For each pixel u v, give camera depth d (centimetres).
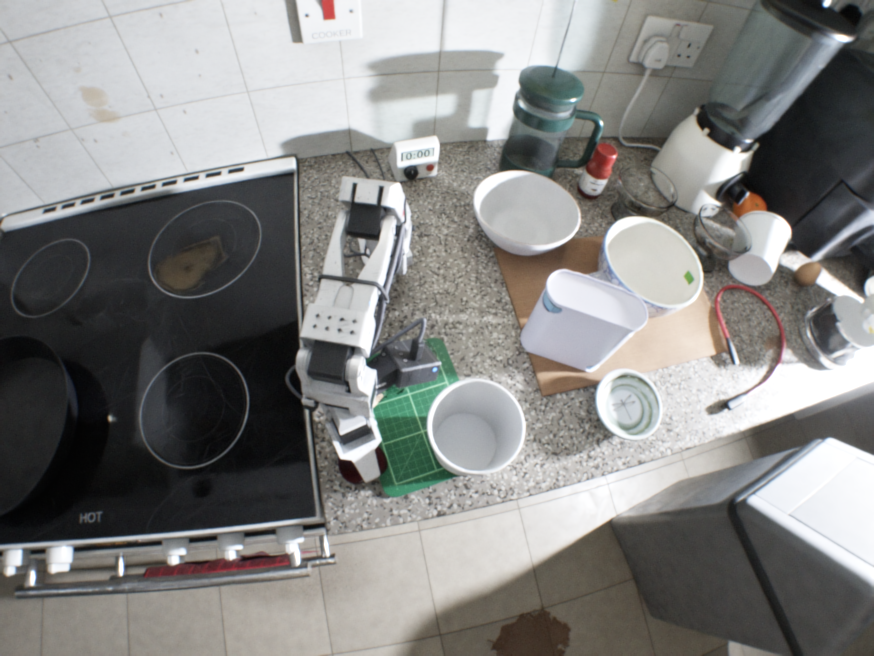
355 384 32.6
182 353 52.9
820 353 56.9
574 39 58.8
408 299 58.8
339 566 118.3
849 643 53.9
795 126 61.2
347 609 112.6
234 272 59.2
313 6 47.2
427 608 114.2
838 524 57.9
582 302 44.6
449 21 53.6
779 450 141.5
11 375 48.6
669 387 54.9
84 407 48.2
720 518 77.1
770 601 65.3
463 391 44.9
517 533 126.0
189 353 53.0
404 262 54.4
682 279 58.7
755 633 70.9
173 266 59.2
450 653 108.3
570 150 76.2
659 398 51.5
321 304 33.4
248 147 65.8
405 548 122.3
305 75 56.8
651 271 62.3
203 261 59.9
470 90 65.2
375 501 46.3
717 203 67.1
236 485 45.8
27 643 95.7
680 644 109.8
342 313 32.6
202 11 44.5
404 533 124.4
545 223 65.2
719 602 81.1
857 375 57.5
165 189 65.1
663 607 105.1
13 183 56.6
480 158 73.1
